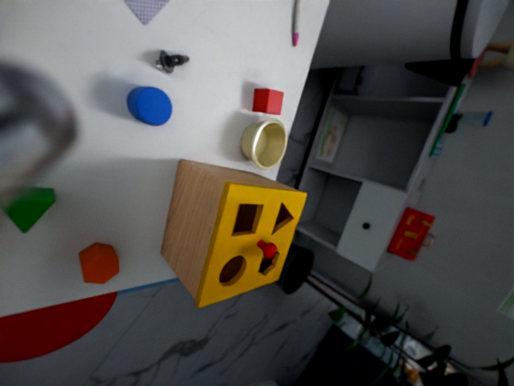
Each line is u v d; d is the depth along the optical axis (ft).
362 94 4.482
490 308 3.307
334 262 5.009
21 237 0.805
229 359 5.455
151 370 3.793
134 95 0.813
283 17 1.228
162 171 1.068
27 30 0.655
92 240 0.965
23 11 0.639
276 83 1.354
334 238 4.492
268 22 1.177
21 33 0.650
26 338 1.528
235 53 1.112
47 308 1.551
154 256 1.197
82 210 0.903
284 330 7.212
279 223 1.277
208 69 1.049
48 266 0.890
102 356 3.068
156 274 1.244
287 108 1.491
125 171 0.960
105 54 0.788
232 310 4.816
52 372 2.686
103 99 0.827
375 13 2.124
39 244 0.846
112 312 2.944
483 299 3.361
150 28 0.849
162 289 3.365
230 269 1.213
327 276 5.105
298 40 1.355
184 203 1.037
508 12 3.304
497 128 3.333
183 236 1.031
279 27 1.233
